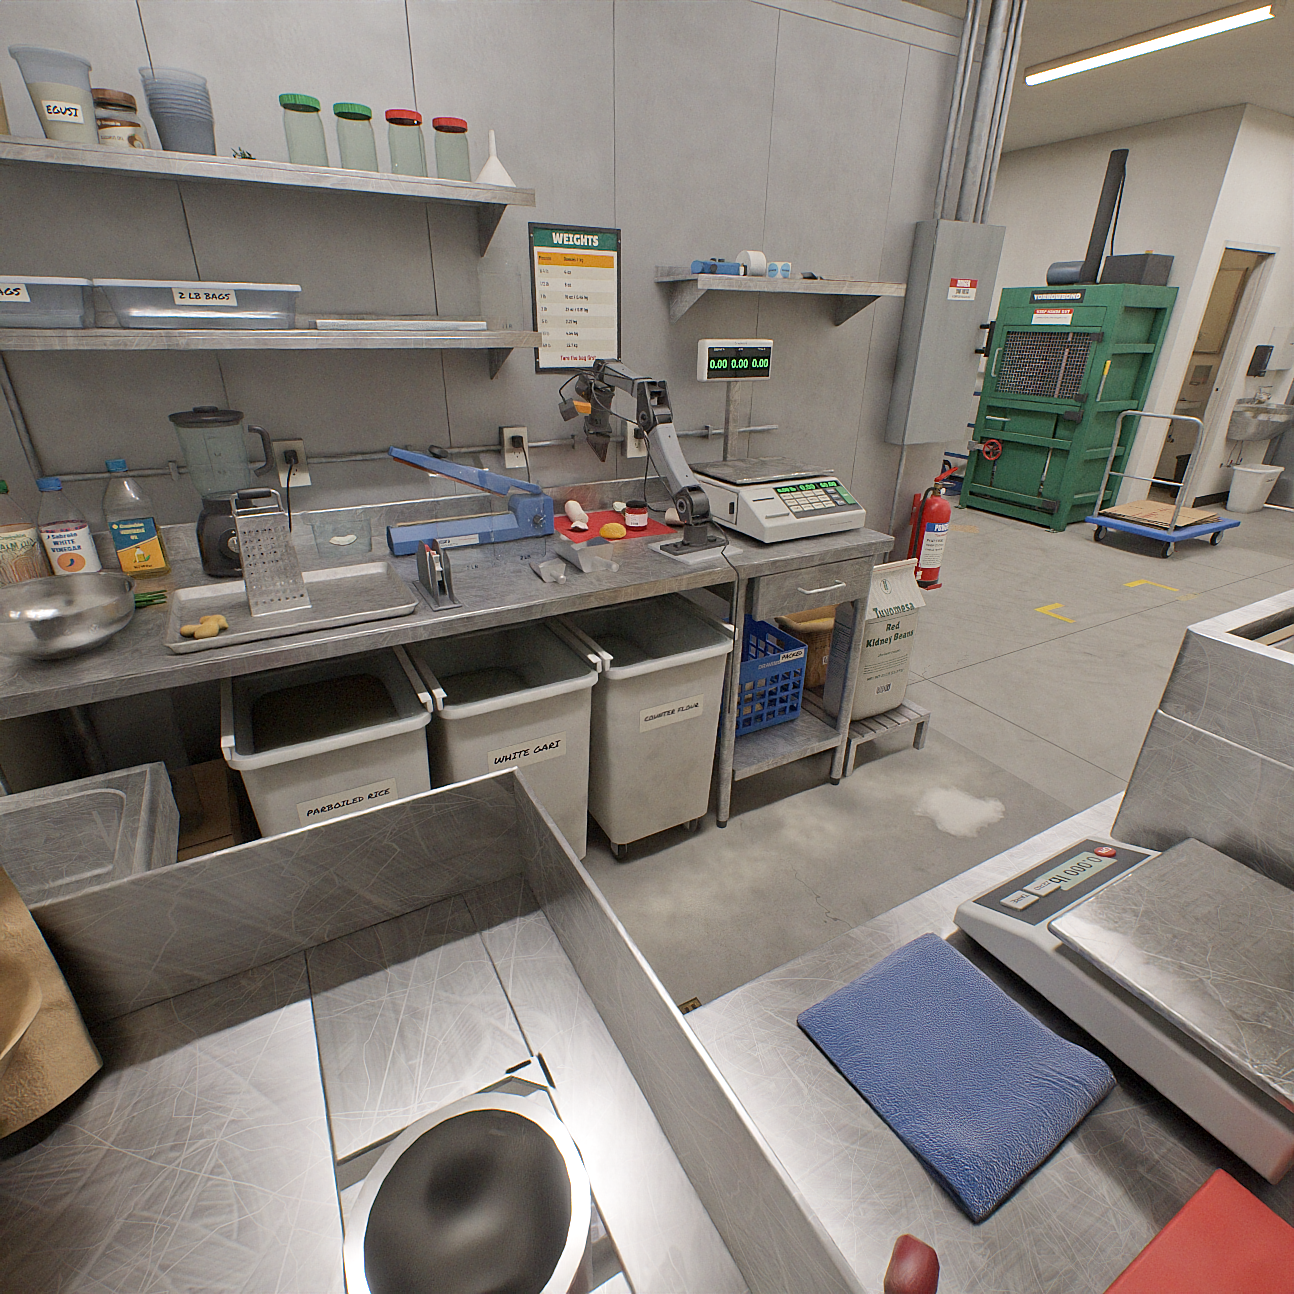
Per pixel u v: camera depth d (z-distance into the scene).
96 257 1.522
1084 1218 0.490
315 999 0.252
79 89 1.279
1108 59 3.672
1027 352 5.437
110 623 1.258
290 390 1.789
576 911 0.247
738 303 2.317
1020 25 2.393
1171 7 3.235
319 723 1.832
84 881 0.958
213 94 1.516
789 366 2.508
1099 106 4.701
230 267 1.639
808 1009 0.633
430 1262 0.233
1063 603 4.073
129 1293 0.175
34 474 1.587
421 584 1.616
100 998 0.239
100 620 1.238
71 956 0.229
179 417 1.515
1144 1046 0.560
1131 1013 0.566
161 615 1.451
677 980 1.711
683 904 1.934
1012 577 4.483
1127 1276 0.450
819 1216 0.489
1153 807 0.775
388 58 1.639
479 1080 0.226
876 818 2.281
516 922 0.285
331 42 1.579
